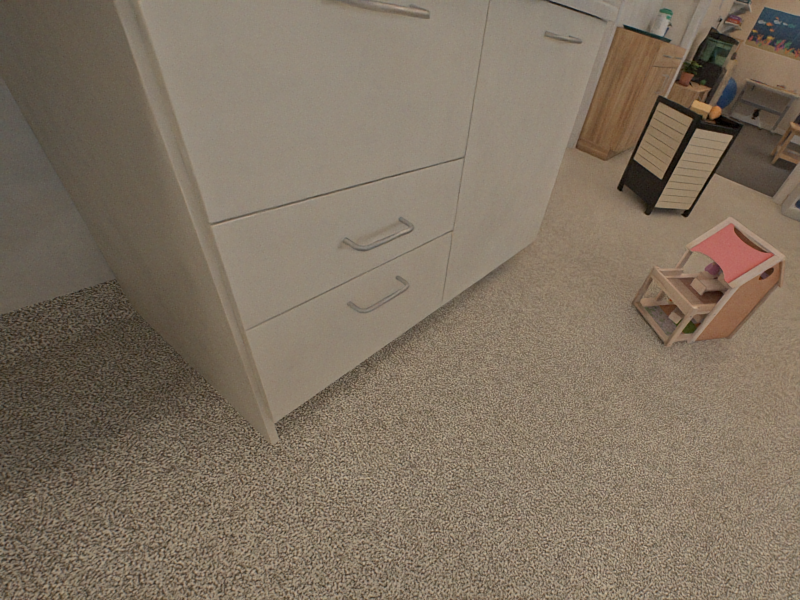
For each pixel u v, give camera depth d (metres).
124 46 0.333
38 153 0.690
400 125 0.607
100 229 0.733
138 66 0.337
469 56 0.660
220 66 0.371
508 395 1.027
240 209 0.459
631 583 0.751
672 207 2.347
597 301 1.474
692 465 1.000
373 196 0.637
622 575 0.758
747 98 7.483
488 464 0.865
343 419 0.863
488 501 0.803
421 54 0.570
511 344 1.179
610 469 0.932
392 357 1.029
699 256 2.037
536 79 0.891
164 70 0.338
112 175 0.528
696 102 2.006
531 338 1.222
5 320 0.763
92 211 0.699
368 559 0.677
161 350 0.883
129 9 0.316
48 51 0.441
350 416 0.872
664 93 3.287
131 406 0.775
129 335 0.892
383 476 0.790
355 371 0.967
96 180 0.585
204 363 0.777
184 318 0.689
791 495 1.004
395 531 0.720
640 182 2.352
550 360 1.167
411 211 0.745
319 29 0.431
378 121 0.566
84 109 0.465
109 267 0.867
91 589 0.567
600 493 0.878
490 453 0.887
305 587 0.628
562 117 1.130
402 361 1.027
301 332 0.657
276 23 0.392
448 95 0.665
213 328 0.609
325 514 0.713
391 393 0.944
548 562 0.743
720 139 2.101
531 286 1.443
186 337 0.756
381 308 0.831
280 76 0.421
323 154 0.516
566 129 1.204
